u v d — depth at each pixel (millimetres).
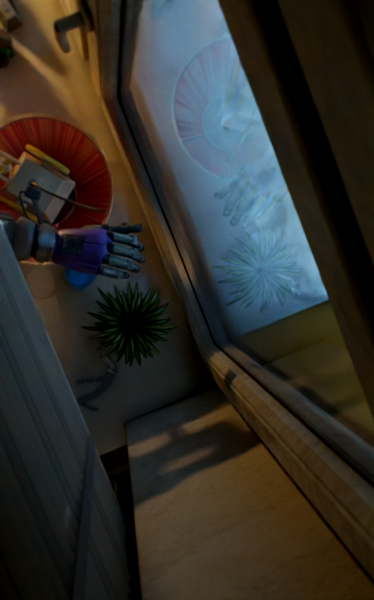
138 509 1185
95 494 1028
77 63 1696
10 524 584
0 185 1595
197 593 848
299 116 361
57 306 1738
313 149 363
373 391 405
